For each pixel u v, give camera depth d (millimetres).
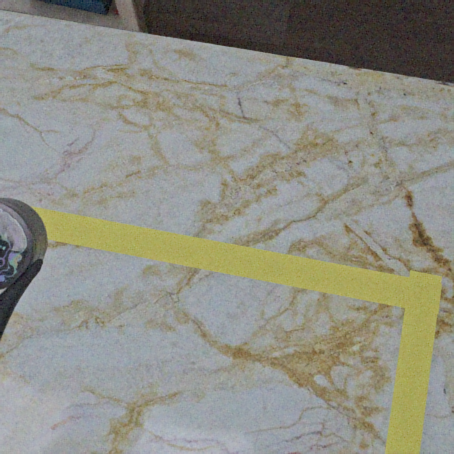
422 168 905
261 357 842
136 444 818
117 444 819
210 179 908
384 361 837
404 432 813
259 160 914
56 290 872
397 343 843
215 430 820
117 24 1794
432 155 909
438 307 853
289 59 954
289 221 889
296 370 837
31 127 936
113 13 1804
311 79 945
